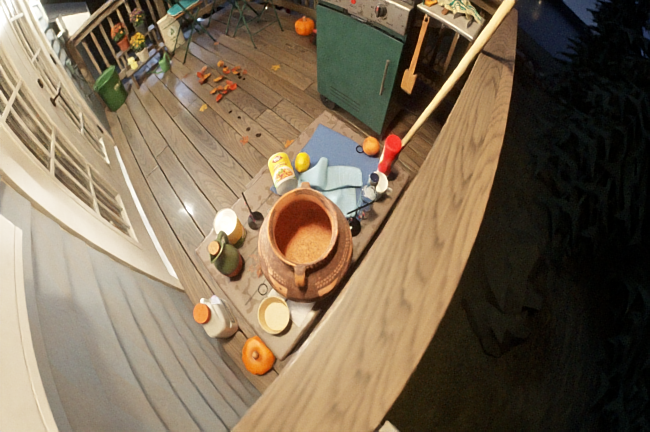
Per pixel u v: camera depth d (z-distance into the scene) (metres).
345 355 0.248
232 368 0.978
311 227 0.721
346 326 0.261
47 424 0.067
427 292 0.273
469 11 0.753
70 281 0.353
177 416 0.413
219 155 1.546
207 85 1.871
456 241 0.298
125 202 1.204
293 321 0.641
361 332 0.258
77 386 0.202
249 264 0.707
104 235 0.705
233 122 1.664
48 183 0.426
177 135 1.645
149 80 2.019
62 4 1.571
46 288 0.249
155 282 0.899
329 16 1.099
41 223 0.313
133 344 0.467
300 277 0.490
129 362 0.406
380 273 0.285
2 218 0.120
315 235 0.722
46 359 0.159
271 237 0.527
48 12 0.865
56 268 0.312
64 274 0.333
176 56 2.158
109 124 1.798
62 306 0.276
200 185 1.455
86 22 1.177
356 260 0.715
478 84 0.445
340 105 1.547
